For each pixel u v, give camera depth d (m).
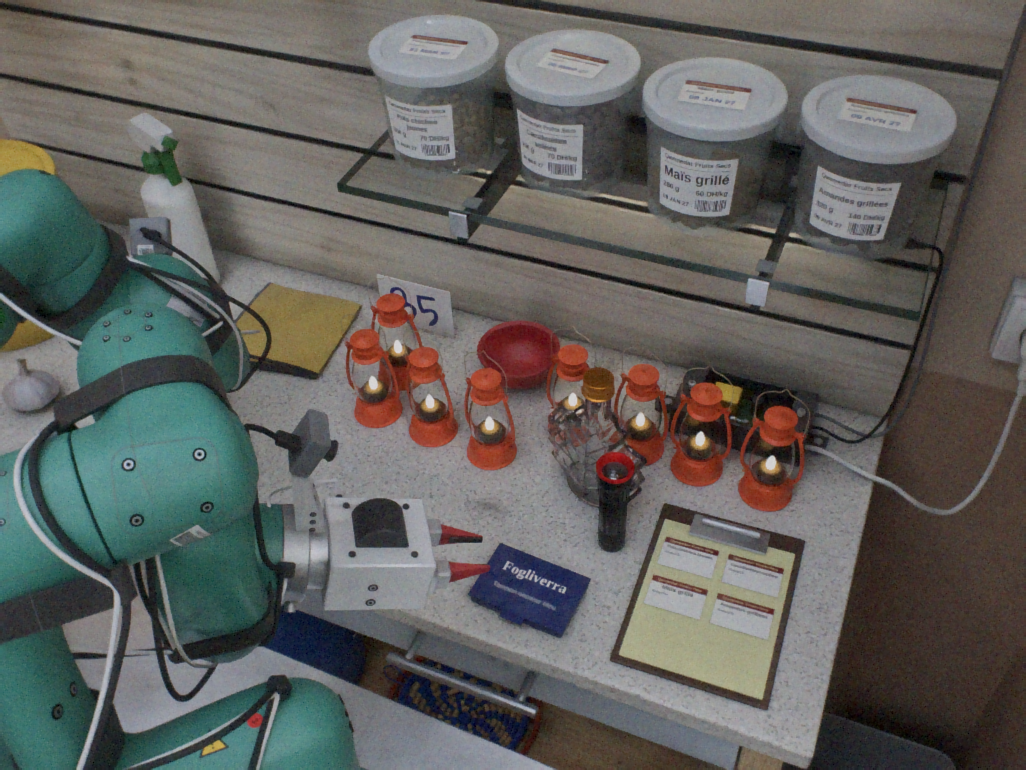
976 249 1.002
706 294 1.147
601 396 0.986
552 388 1.223
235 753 0.604
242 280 1.393
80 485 0.520
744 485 1.087
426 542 0.816
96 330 0.597
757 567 1.026
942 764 1.468
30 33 1.297
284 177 1.291
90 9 1.228
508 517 1.089
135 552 0.538
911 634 1.443
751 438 1.120
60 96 1.356
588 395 0.990
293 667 0.955
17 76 1.380
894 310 0.821
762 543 1.044
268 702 0.616
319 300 1.343
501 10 1.008
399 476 1.135
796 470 1.119
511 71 0.883
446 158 0.951
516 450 1.152
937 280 0.992
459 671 1.675
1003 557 1.269
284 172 1.285
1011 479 1.180
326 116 1.193
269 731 0.608
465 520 1.088
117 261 0.818
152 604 0.636
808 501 1.088
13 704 0.531
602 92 0.854
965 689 1.478
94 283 0.815
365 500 0.837
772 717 0.918
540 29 1.005
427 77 0.883
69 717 0.556
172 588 0.662
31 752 0.544
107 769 0.573
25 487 0.513
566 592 1.004
